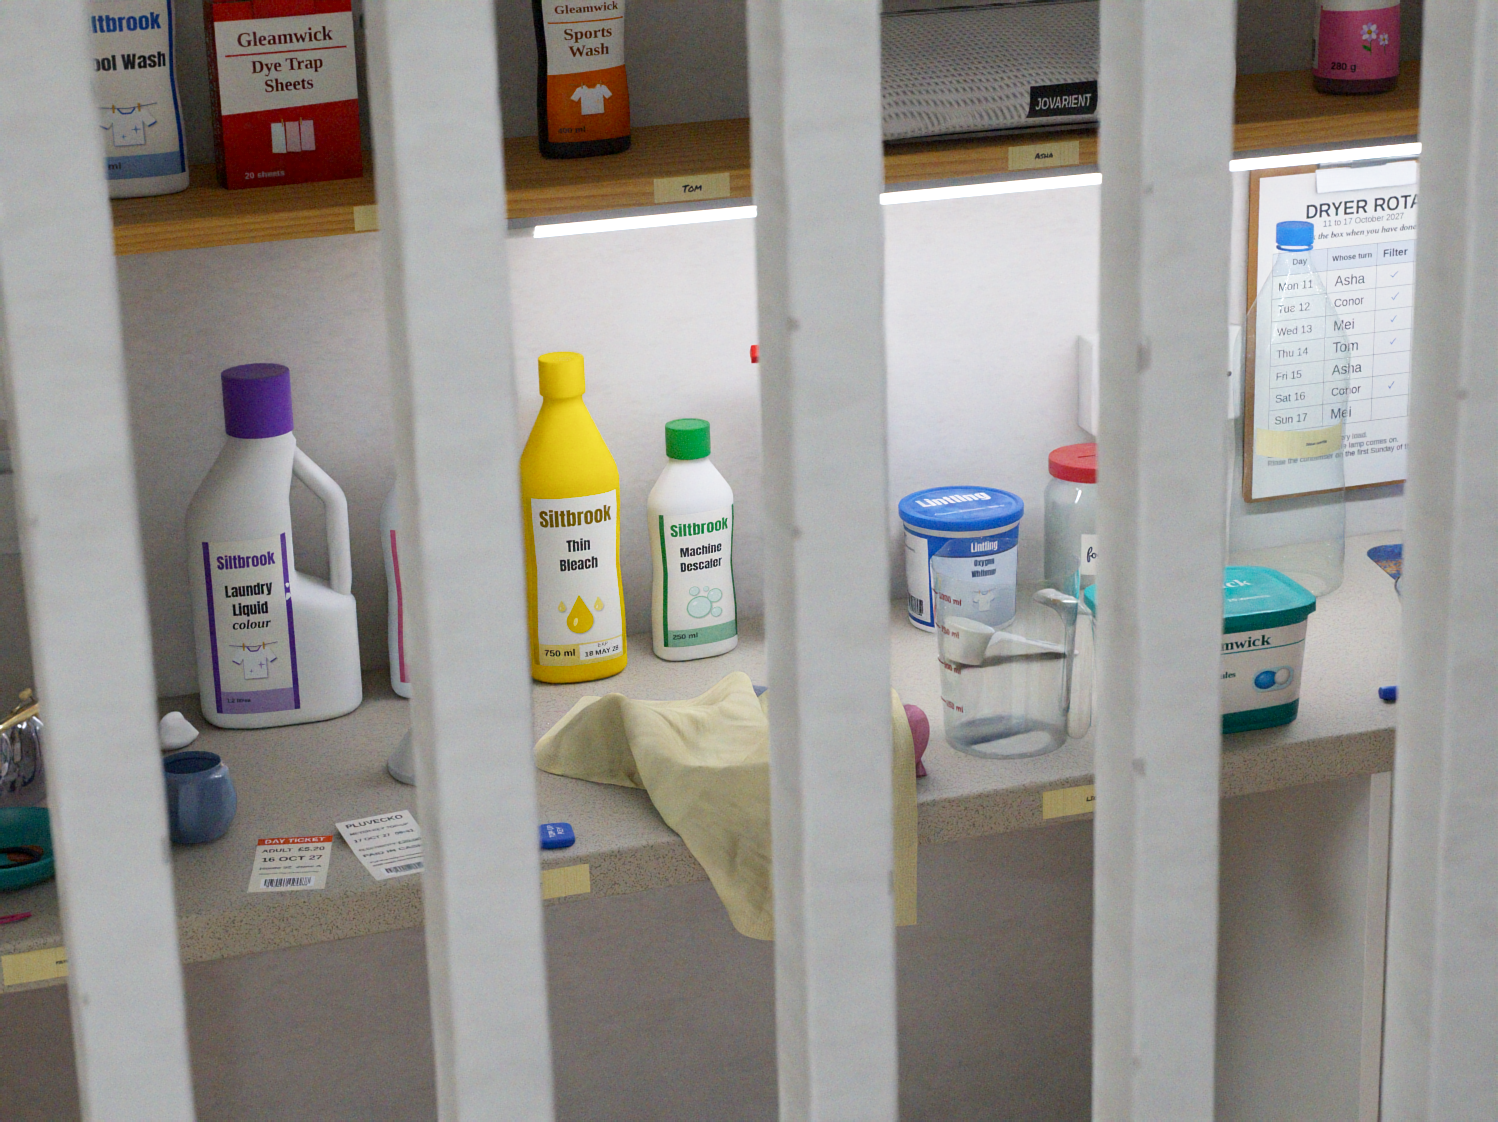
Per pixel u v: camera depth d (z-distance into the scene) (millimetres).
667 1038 2782
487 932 663
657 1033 2777
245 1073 2660
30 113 583
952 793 2287
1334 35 2549
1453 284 699
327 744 2421
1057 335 2703
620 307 2567
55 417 601
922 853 2811
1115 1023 734
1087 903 2883
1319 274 2756
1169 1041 728
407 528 646
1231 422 2783
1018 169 2404
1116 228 677
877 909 692
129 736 625
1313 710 2428
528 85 2488
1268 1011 2652
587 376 2575
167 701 2526
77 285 595
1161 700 700
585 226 2318
